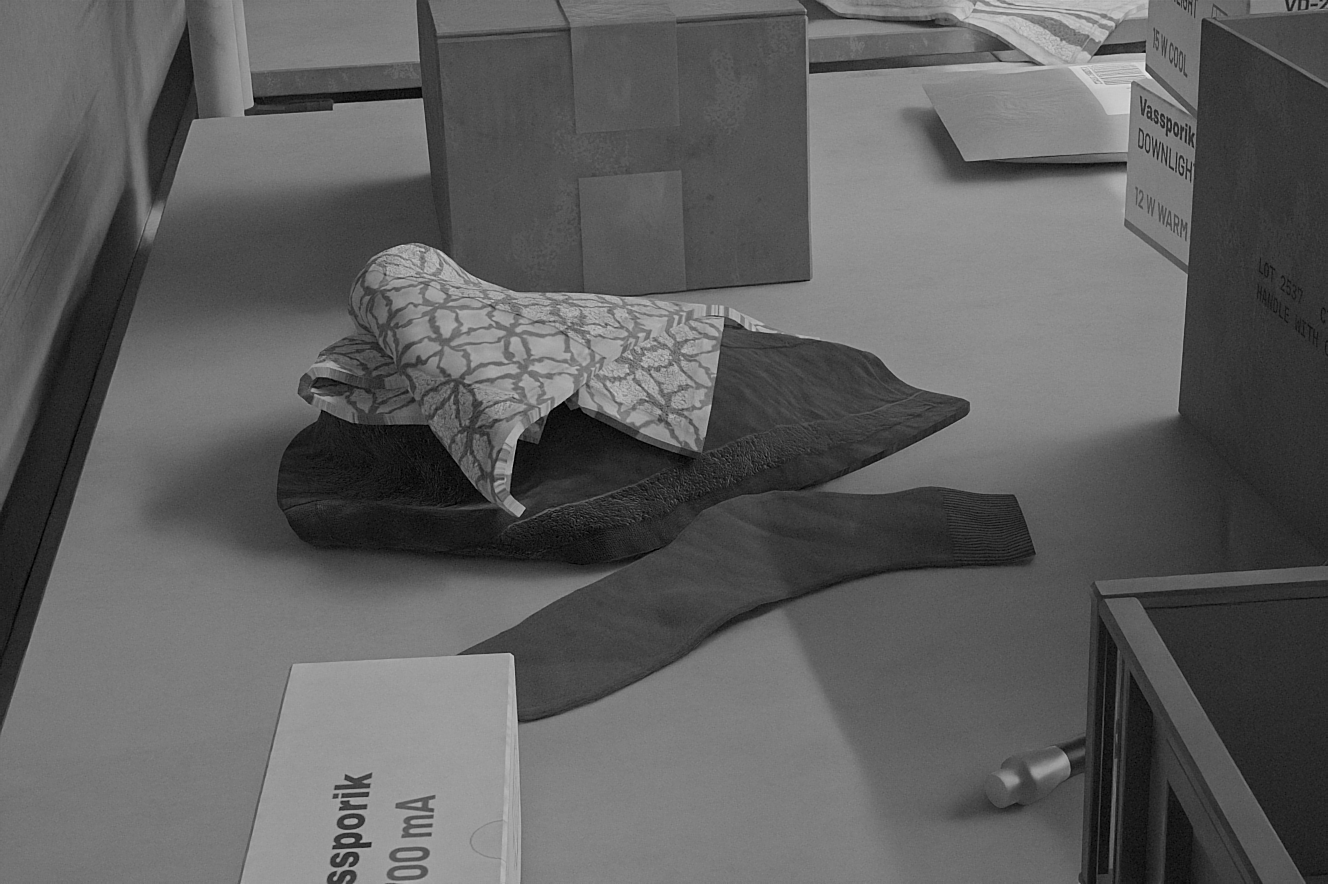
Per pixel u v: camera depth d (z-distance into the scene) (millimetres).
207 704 737
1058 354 997
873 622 772
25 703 742
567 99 1048
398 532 824
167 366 1023
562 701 726
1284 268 813
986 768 683
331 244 1179
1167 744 517
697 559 814
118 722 728
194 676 755
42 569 1023
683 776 686
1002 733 702
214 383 1002
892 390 951
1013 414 936
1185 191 1077
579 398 838
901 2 1607
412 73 1549
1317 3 969
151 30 1617
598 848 651
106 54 1386
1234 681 585
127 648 775
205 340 1053
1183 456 891
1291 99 794
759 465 862
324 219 1220
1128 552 814
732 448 858
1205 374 897
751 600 776
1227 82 849
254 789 688
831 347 949
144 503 885
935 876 632
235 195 1268
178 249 1181
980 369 984
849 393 934
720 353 892
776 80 1059
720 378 877
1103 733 596
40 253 1111
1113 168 1254
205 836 665
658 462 841
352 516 830
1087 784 600
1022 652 749
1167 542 821
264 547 845
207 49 1416
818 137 1334
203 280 1133
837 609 782
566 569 818
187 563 834
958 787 674
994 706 717
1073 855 639
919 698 724
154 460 924
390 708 637
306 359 1025
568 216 1069
